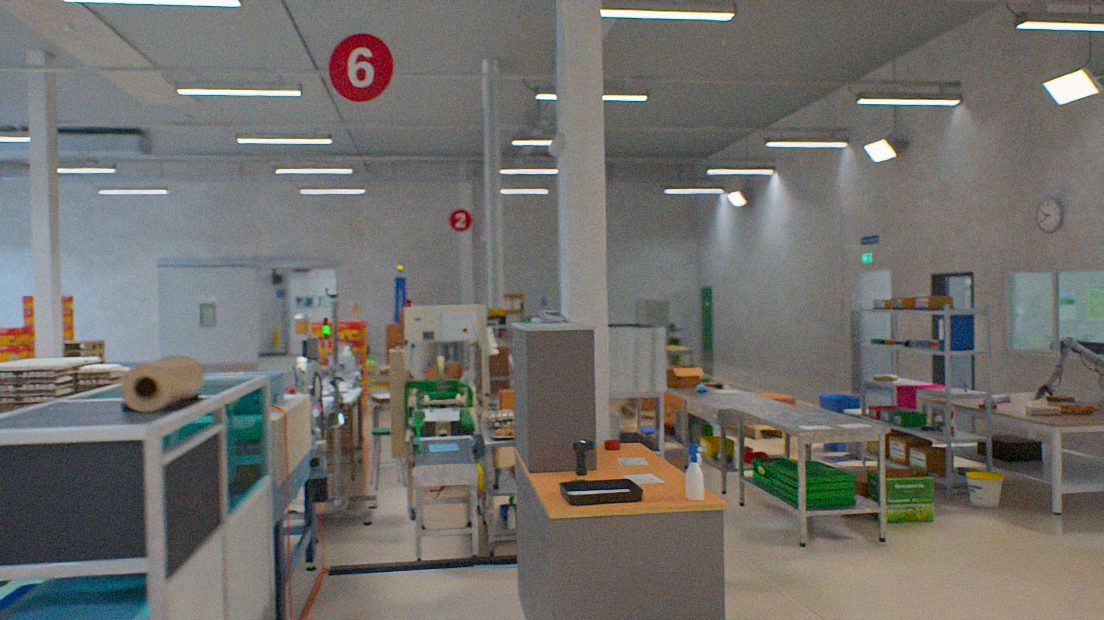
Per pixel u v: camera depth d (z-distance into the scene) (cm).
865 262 1457.1
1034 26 856.1
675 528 353.1
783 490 646.5
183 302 2203.3
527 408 422.8
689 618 354.4
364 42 602.2
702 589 355.1
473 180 2080.7
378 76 600.8
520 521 471.2
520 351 453.4
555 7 555.3
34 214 1226.6
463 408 887.2
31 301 1553.9
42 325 1229.9
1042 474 715.0
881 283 1595.3
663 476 409.3
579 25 528.9
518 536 484.9
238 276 2221.6
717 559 355.8
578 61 529.1
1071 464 753.2
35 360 711.7
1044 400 776.1
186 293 2204.0
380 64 600.4
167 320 2198.3
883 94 1176.1
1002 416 731.6
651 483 394.3
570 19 528.1
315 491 548.4
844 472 626.1
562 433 425.1
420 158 1738.6
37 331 1229.0
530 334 422.2
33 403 649.6
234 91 1057.0
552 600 346.2
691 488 360.5
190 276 2204.9
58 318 1252.8
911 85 1189.6
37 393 650.0
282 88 1063.1
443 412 857.7
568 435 425.5
